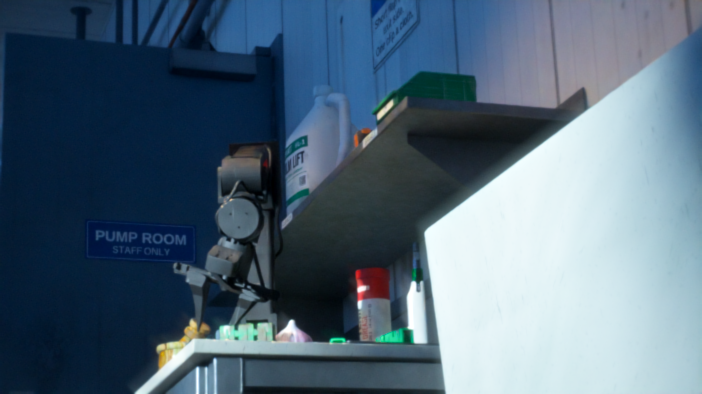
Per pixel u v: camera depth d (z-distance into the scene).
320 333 3.430
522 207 1.109
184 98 4.064
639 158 0.945
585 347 1.014
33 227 3.820
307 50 3.902
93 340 3.786
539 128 2.341
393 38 3.231
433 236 1.278
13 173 3.844
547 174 1.069
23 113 3.900
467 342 1.208
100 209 3.894
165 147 4.004
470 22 2.821
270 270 2.480
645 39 2.166
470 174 2.363
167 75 4.067
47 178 3.871
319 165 2.857
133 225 3.908
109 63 4.021
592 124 1.004
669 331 0.910
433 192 2.658
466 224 1.210
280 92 4.102
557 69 2.444
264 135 4.111
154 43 6.138
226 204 2.205
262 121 4.122
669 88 0.910
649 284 0.933
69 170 3.897
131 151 3.969
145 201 3.941
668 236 0.911
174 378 2.090
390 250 3.045
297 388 1.964
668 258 0.911
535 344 1.088
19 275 3.772
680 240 0.898
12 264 3.775
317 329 3.431
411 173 2.544
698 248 0.879
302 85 3.929
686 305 0.892
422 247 2.999
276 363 1.958
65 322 3.776
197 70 4.048
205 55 4.063
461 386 1.220
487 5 2.745
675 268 0.903
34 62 3.952
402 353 2.002
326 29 3.744
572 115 2.315
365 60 3.425
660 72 0.920
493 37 2.710
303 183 2.857
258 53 4.206
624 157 0.963
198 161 4.024
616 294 0.973
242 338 2.035
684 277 0.894
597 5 2.319
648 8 2.163
